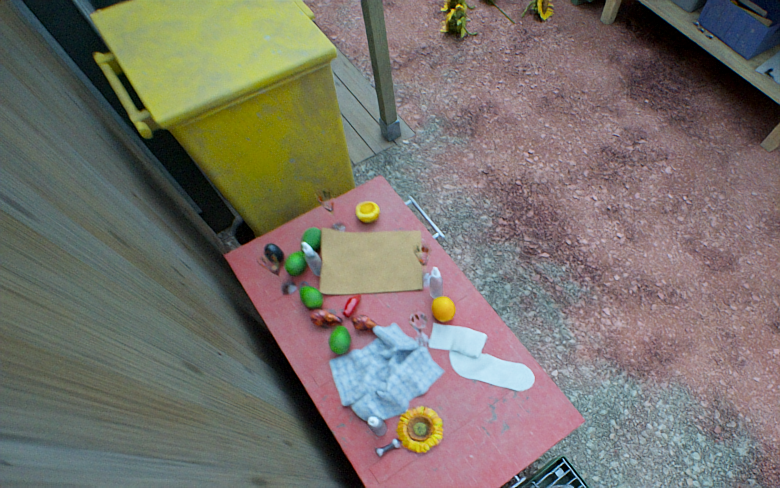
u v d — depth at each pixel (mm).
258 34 960
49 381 308
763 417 1601
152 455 377
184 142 936
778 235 1920
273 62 927
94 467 295
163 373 495
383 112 1935
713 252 1879
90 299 446
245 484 509
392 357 951
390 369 943
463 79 2254
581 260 1847
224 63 922
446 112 2160
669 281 1817
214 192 1677
